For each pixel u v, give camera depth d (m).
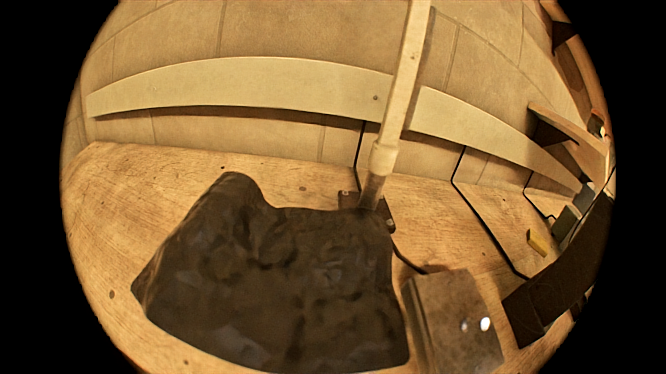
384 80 0.240
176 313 0.077
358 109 0.263
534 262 0.181
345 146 0.336
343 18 0.220
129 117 0.246
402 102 0.167
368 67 0.264
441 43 0.236
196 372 0.052
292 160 0.338
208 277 0.114
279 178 0.283
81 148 0.189
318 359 0.089
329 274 0.152
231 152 0.328
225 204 0.158
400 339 0.108
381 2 0.203
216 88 0.227
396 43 0.242
